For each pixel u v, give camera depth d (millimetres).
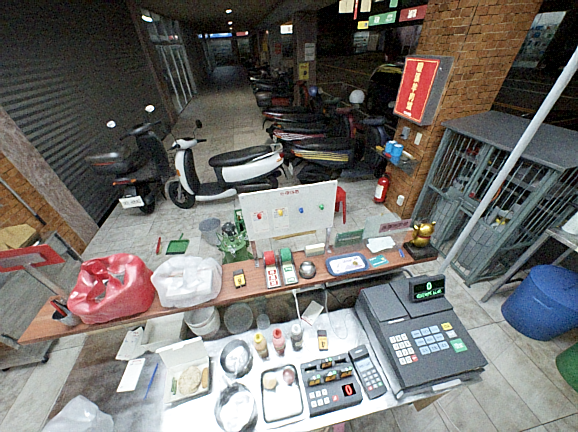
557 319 1573
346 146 3245
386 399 882
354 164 3729
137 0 5603
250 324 1144
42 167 2461
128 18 5390
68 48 3284
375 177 3934
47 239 1951
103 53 4145
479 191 3784
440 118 2143
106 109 3944
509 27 1765
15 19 2541
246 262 1087
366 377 916
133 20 5603
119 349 1080
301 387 912
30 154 2351
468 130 1887
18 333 1629
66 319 837
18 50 2519
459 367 833
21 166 2240
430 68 1975
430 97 2033
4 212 2026
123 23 5116
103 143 3727
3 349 1568
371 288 1054
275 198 875
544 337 1727
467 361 845
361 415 849
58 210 2571
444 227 2330
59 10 3231
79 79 3410
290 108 5002
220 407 873
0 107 2135
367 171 3570
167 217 3306
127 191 2874
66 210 2677
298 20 6049
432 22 2015
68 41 3303
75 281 2192
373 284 1292
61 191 2651
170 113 7023
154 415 879
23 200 2166
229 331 1121
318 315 1160
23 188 2225
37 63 2727
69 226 2683
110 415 885
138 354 1046
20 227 1939
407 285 1055
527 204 1578
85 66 3593
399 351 864
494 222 2023
